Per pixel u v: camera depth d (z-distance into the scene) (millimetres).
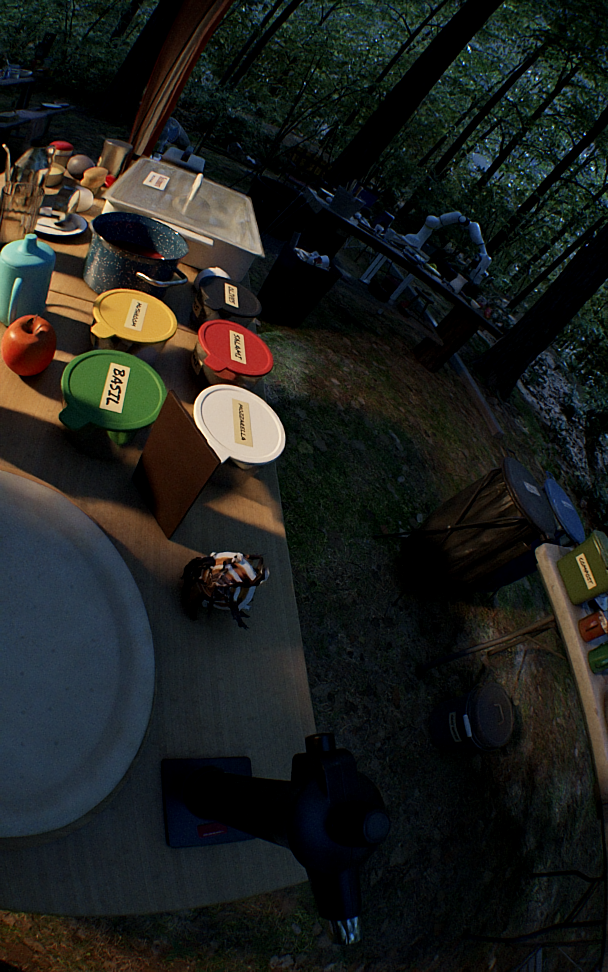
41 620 239
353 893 105
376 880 856
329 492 1863
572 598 1032
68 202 491
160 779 226
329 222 2541
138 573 316
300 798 128
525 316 4377
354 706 1271
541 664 2030
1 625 219
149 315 427
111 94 3945
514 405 5216
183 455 295
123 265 451
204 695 284
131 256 442
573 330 14185
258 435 408
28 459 312
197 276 605
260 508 430
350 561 1682
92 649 249
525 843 1160
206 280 544
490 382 4749
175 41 752
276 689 319
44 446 329
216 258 657
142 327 409
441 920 785
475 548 1426
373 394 2705
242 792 173
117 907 142
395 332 3850
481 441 3434
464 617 1878
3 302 337
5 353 314
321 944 628
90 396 320
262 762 271
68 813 161
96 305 387
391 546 1884
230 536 389
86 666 239
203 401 393
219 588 281
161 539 346
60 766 186
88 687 231
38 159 469
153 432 315
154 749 238
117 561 288
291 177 4892
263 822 144
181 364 495
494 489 1387
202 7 643
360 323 3432
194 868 189
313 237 2569
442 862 979
